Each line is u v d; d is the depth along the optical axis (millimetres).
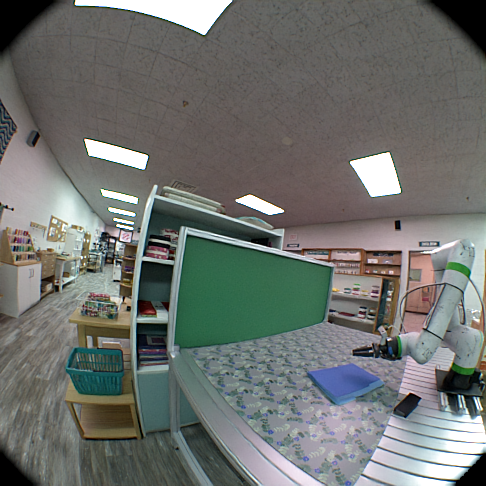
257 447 269
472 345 235
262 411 414
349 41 485
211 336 885
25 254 1428
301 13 385
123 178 3192
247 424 355
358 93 909
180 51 750
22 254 1340
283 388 547
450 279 362
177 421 670
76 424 395
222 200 4182
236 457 235
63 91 736
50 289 2326
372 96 875
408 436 173
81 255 5065
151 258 800
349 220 4036
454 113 481
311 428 327
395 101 800
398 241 2984
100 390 623
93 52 491
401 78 562
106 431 527
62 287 2974
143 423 674
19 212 1285
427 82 437
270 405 446
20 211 1308
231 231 1439
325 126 1437
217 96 1269
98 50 496
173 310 747
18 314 1051
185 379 535
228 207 4658
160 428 763
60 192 2679
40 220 2037
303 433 311
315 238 4872
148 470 398
